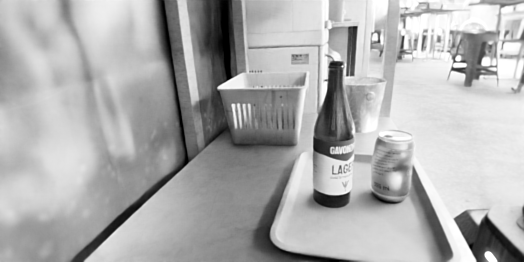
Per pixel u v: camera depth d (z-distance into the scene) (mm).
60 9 473
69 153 515
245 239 456
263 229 476
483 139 1330
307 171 658
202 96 1019
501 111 1752
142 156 713
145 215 530
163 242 458
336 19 1387
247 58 1085
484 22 6505
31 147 441
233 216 514
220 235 468
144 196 743
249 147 820
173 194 595
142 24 686
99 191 592
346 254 387
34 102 438
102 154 594
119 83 627
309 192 572
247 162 724
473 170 1052
